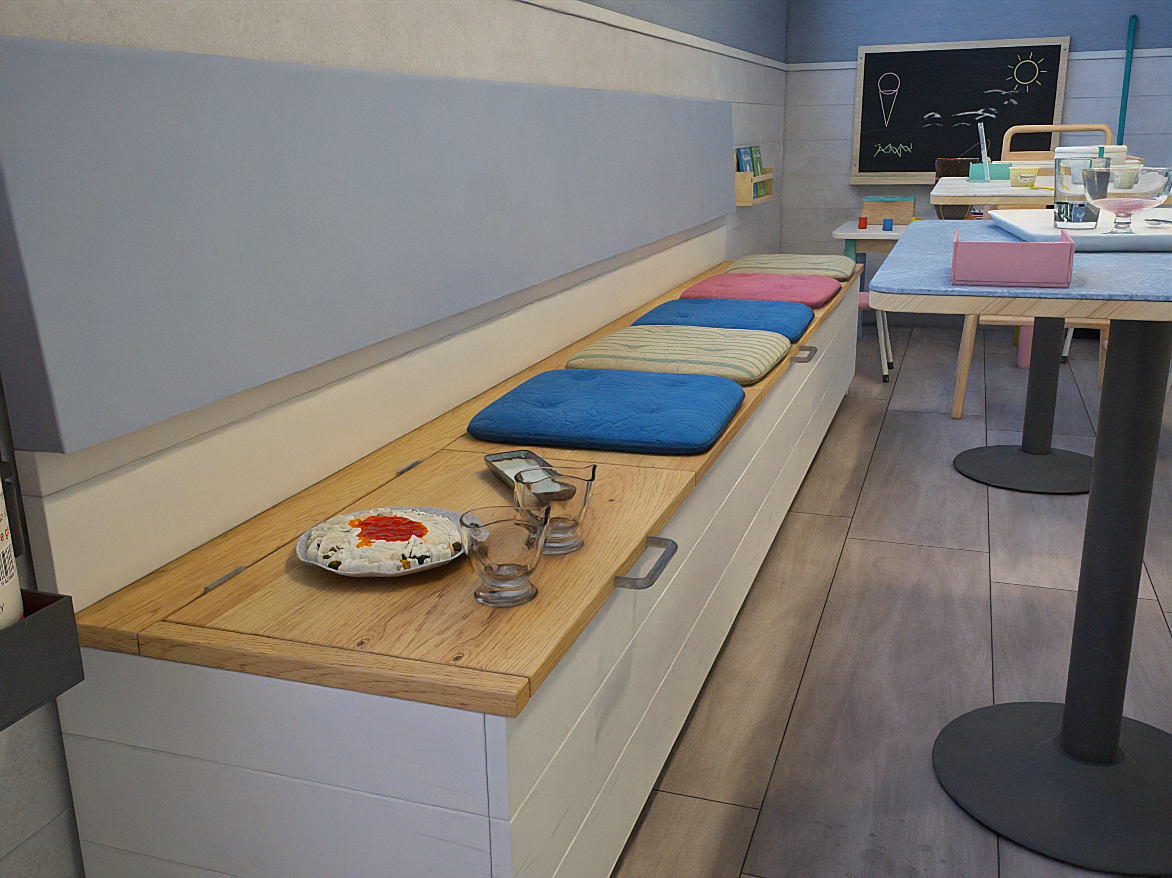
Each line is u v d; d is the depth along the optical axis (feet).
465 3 5.989
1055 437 10.449
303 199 4.335
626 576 3.981
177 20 3.875
